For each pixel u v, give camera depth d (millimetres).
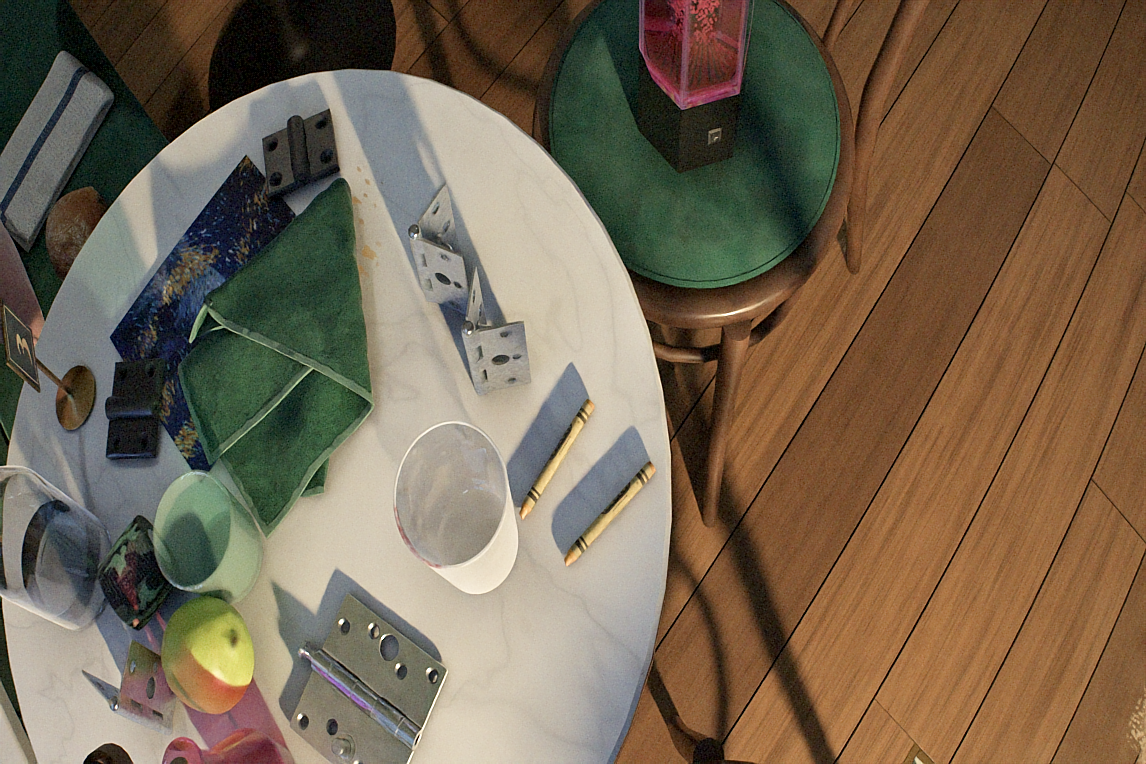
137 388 683
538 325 685
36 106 1117
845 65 1604
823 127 1022
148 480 671
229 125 759
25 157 1096
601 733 600
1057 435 1386
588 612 624
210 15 1745
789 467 1405
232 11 1742
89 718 620
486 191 720
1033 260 1475
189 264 720
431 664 615
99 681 569
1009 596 1321
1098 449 1374
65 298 725
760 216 990
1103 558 1322
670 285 1001
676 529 1390
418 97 750
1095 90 1567
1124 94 1562
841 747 1281
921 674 1301
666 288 1000
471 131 737
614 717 603
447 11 1692
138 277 723
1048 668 1284
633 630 618
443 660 621
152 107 1691
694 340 1473
